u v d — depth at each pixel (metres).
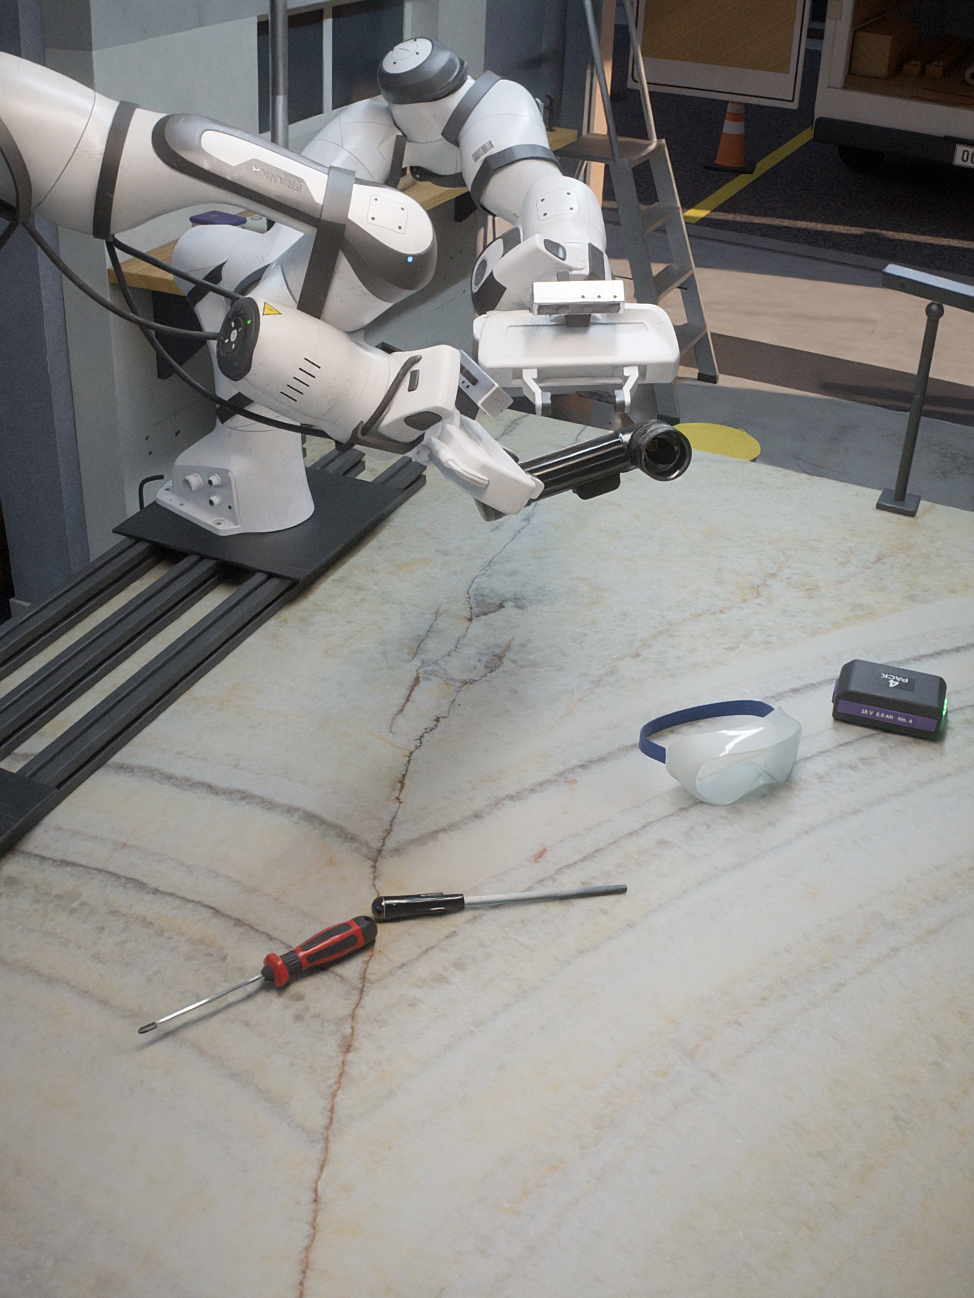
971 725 1.665
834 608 1.887
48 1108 1.125
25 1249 1.007
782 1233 1.057
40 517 3.004
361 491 2.016
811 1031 1.242
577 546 2.002
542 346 1.413
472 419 1.285
